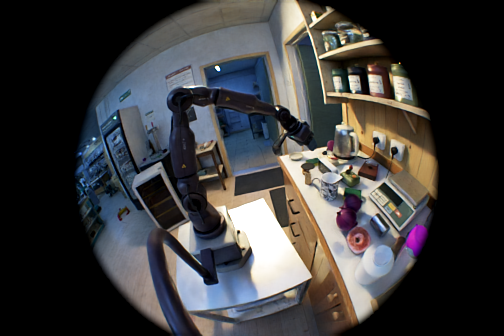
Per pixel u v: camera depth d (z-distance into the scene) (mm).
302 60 1497
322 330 378
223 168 2703
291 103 2144
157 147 2191
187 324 57
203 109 2203
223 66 3678
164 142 2372
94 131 2953
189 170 382
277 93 2180
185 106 310
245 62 3787
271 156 3257
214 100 343
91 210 1714
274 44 1737
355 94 515
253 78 5084
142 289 880
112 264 1078
